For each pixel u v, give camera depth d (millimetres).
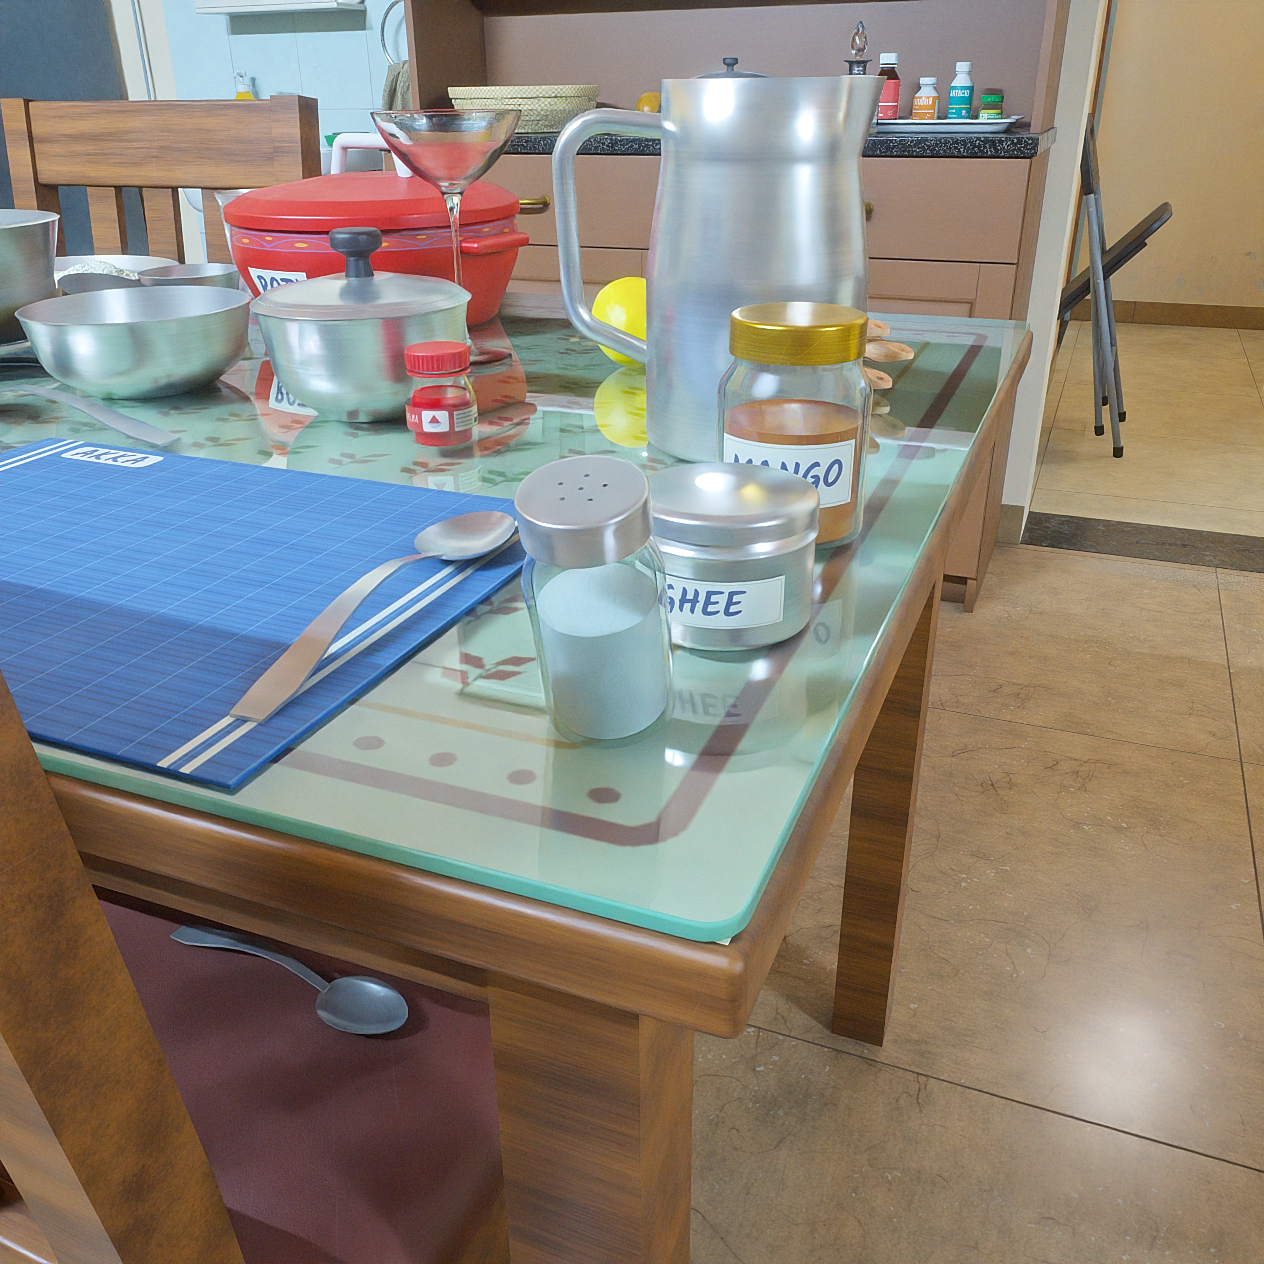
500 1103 415
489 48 2568
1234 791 1678
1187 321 4765
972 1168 1105
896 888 1153
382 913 325
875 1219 1057
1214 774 1719
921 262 2001
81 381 754
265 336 691
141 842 355
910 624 489
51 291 887
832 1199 1076
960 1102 1176
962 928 1416
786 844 327
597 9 2445
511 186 2233
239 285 1141
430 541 504
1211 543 2558
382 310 661
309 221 881
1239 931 1404
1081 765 1747
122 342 733
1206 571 2420
